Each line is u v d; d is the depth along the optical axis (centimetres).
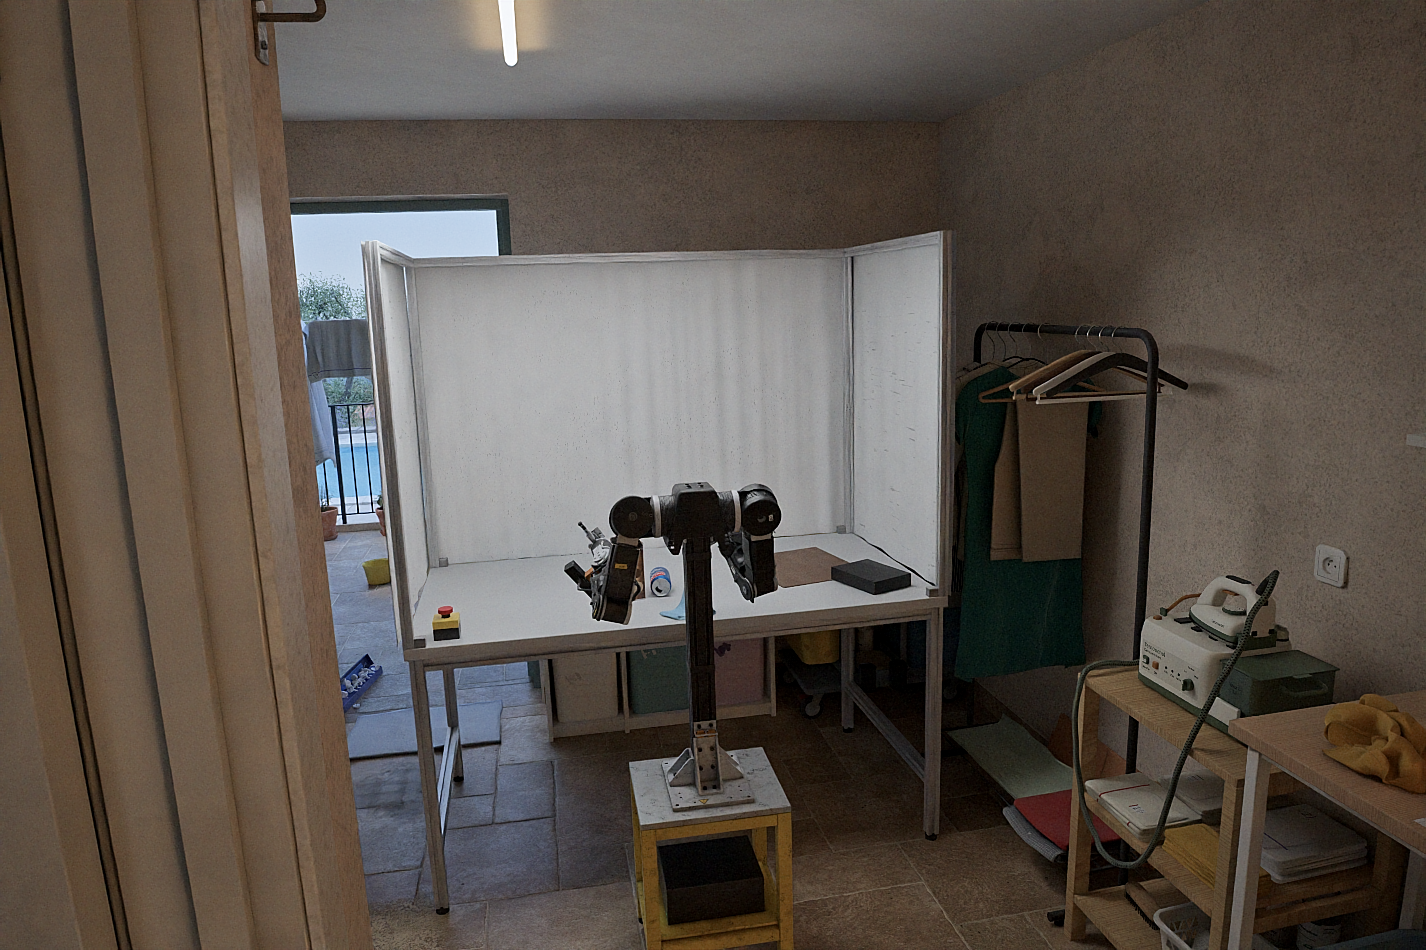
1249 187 223.8
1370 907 190.7
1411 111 179.2
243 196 50.3
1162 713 206.1
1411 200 180.9
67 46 45.4
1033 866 273.9
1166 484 262.9
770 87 320.3
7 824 46.6
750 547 230.2
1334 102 197.2
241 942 53.5
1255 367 226.3
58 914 48.0
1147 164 261.2
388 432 235.1
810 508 351.8
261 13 57.3
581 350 324.5
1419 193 179.1
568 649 255.5
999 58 287.6
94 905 50.4
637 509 218.9
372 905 264.6
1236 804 177.6
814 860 281.4
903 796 316.4
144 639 50.8
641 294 325.1
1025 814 267.5
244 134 51.0
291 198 350.6
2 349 45.4
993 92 336.4
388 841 297.5
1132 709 209.1
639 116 362.9
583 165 367.2
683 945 225.7
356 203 369.4
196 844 52.1
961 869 274.0
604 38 254.6
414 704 248.3
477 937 250.1
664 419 334.4
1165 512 264.1
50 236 46.7
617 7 228.1
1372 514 195.4
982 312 366.0
